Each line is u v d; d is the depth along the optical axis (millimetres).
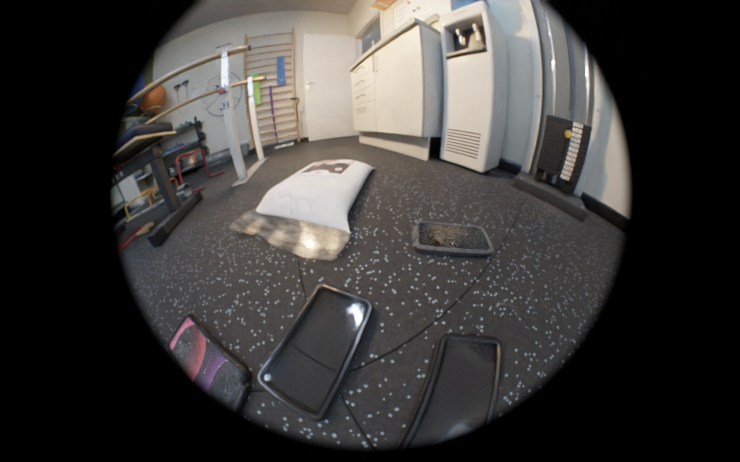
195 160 1333
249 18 851
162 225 189
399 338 125
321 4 1173
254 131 1043
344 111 2321
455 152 731
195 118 1159
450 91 618
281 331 121
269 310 145
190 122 1116
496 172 681
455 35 474
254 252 246
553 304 81
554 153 320
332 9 1367
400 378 78
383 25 1113
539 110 374
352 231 322
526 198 400
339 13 1520
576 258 117
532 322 81
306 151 1354
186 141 1240
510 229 276
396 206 410
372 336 130
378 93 982
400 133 913
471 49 393
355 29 1610
